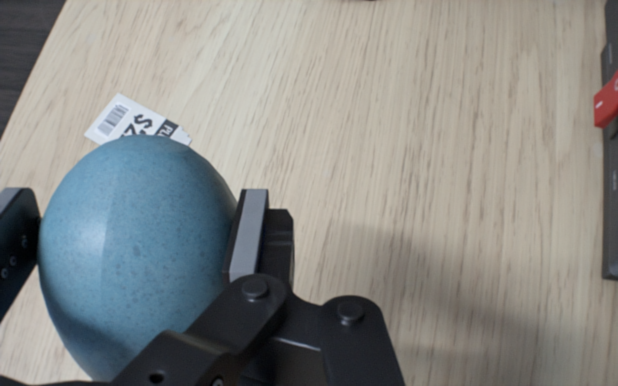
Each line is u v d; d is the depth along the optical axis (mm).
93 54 398
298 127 360
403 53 375
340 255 325
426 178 339
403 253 323
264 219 145
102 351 144
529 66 364
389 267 320
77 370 310
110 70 390
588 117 346
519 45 371
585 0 383
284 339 111
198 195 148
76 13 415
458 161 342
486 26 379
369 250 325
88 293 138
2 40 1468
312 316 116
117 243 136
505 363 294
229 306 112
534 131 345
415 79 367
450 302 309
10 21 1493
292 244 139
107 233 137
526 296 307
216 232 148
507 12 383
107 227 137
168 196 142
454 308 308
